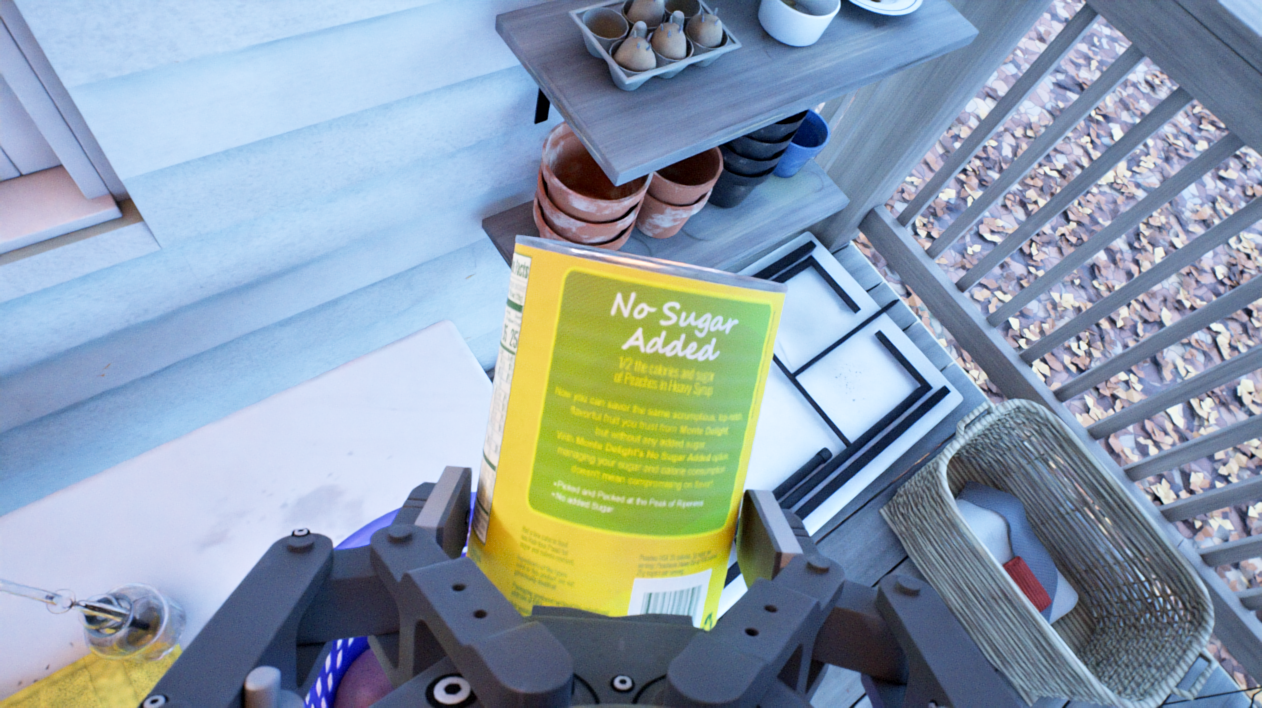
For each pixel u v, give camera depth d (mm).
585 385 168
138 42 595
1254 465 2814
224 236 838
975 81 1534
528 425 176
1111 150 1412
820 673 155
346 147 832
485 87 890
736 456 184
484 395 816
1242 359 1382
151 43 601
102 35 575
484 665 108
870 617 152
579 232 919
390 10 709
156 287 834
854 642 154
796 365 1779
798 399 1734
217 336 968
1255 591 1570
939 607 148
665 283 163
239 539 691
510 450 180
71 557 654
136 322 855
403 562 144
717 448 177
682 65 747
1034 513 1730
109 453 1048
